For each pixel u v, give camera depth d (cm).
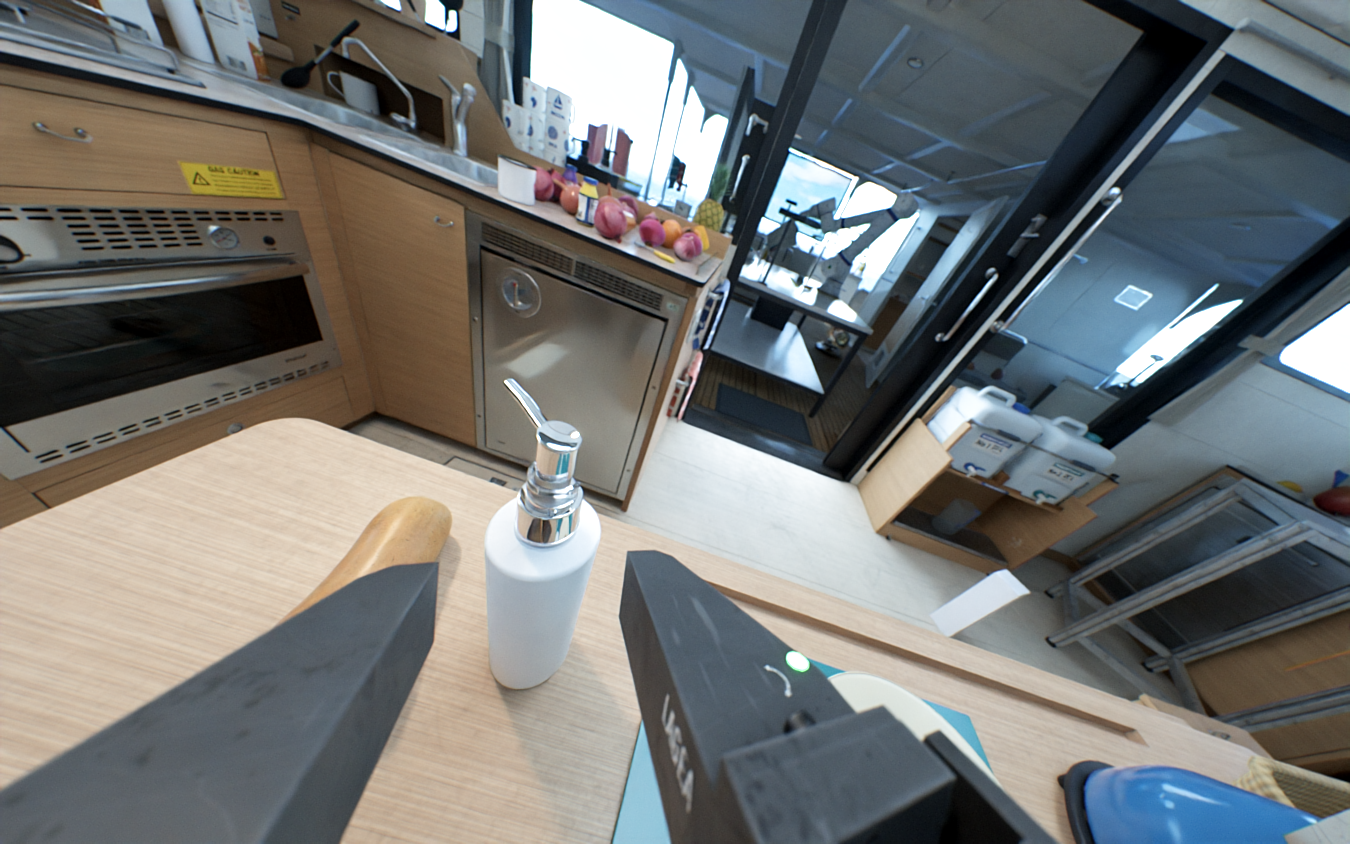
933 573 162.0
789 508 164.3
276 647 6.1
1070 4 119.5
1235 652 142.3
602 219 78.4
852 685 27.6
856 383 377.5
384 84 125.7
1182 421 155.9
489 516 30.8
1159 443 162.9
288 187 76.4
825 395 247.8
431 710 20.0
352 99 117.3
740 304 393.0
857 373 413.9
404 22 101.7
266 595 21.6
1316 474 159.9
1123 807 24.5
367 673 5.8
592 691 23.3
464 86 93.1
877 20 165.7
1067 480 151.6
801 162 466.6
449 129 117.0
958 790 5.6
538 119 122.8
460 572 26.3
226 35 88.4
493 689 21.7
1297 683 127.7
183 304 82.9
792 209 496.6
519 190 79.0
